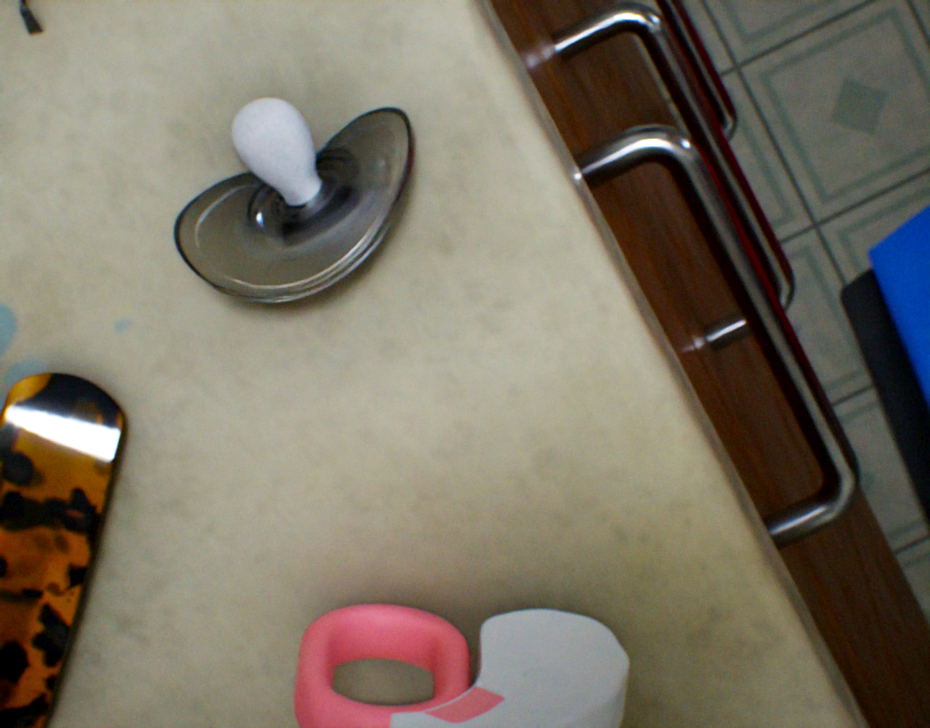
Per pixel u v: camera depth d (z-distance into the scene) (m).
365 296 0.506
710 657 0.532
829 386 1.333
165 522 0.525
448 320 0.507
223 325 0.509
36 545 0.508
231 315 0.509
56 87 0.493
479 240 0.501
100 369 0.514
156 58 0.491
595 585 0.527
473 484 0.520
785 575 0.543
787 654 0.531
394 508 0.522
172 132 0.496
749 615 0.528
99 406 0.507
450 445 0.517
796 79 1.276
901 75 1.274
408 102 0.492
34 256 0.506
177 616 0.533
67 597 0.510
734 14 1.266
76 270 0.507
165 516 0.525
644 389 0.511
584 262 0.503
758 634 0.529
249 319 0.509
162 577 0.530
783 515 0.618
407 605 0.530
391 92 0.492
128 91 0.493
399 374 0.512
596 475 0.518
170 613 0.532
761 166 1.293
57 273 0.507
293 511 0.523
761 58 1.273
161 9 0.487
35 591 0.510
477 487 0.520
